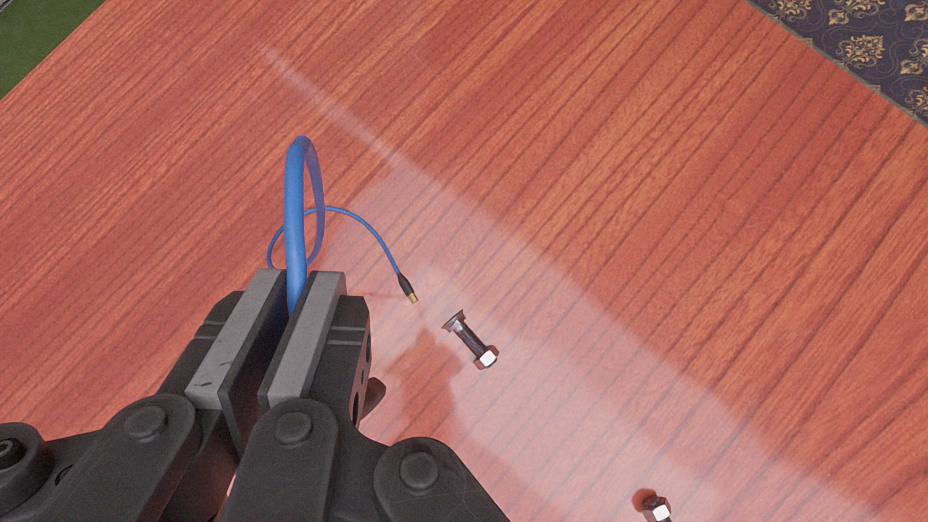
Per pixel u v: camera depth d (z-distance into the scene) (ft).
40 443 0.209
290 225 0.326
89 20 1.648
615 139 1.591
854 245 1.539
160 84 1.612
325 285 0.319
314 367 0.269
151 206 1.546
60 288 1.503
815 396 1.464
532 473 1.425
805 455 1.437
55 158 1.570
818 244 1.539
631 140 1.591
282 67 1.625
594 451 1.436
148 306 1.496
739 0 1.674
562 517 1.406
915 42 1.426
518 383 1.465
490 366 1.419
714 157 1.583
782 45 1.648
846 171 1.578
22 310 1.492
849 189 1.568
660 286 1.515
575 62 1.634
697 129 1.598
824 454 1.438
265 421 0.223
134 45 1.634
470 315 1.497
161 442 0.211
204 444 0.230
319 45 1.638
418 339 1.484
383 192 1.558
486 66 1.629
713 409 1.457
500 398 1.458
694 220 1.549
